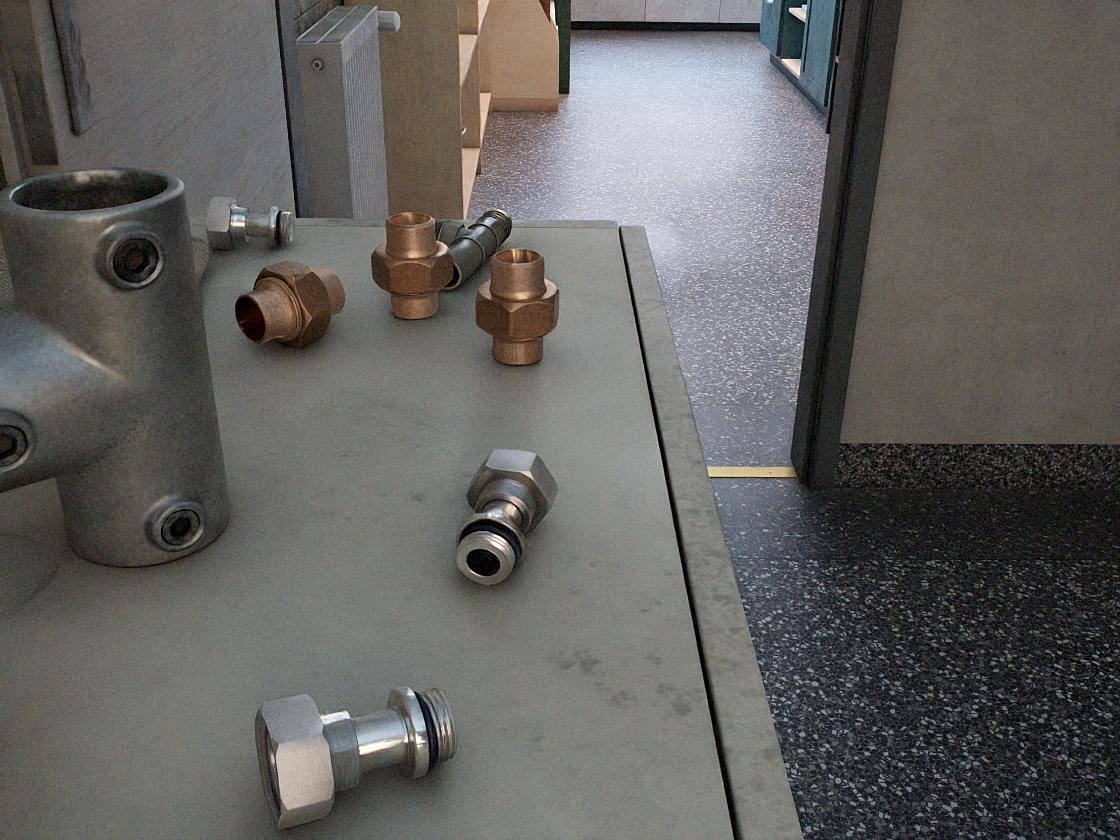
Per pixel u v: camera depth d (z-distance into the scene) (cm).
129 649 37.2
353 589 40.3
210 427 41.5
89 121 92.2
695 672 36.5
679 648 37.6
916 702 164.4
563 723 34.4
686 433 51.8
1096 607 185.4
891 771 152.2
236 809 31.2
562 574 41.3
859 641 176.8
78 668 36.4
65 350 37.1
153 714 34.5
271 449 49.4
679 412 53.7
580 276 69.3
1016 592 188.8
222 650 37.3
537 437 50.7
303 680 36.0
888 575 192.8
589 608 39.5
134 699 35.1
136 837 30.3
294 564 41.7
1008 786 150.0
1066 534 204.9
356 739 30.5
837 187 193.3
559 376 56.5
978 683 168.3
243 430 51.0
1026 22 179.2
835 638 177.4
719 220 370.9
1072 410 211.3
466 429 51.3
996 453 215.3
